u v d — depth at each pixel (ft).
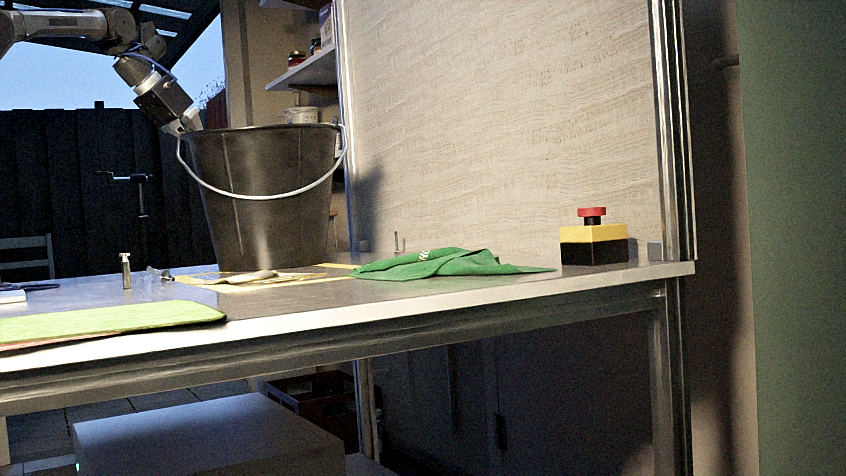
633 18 3.546
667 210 3.349
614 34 3.662
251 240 4.631
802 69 2.507
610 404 5.286
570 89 3.972
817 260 2.517
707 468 4.545
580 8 3.854
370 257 5.305
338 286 3.252
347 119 6.251
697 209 4.470
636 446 5.084
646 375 4.952
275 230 4.634
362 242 6.210
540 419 6.040
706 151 4.375
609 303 3.179
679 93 3.306
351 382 9.335
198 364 2.344
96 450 3.414
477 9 4.646
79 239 18.986
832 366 2.495
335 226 9.624
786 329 2.644
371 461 6.104
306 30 10.008
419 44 5.288
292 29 10.445
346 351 2.559
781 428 2.689
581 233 3.432
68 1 15.627
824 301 2.505
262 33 10.245
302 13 10.089
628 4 3.566
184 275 4.692
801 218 2.558
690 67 4.427
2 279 18.061
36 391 2.117
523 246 4.435
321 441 3.352
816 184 2.498
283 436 3.468
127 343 2.183
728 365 4.352
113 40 4.546
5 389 2.078
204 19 14.356
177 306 2.669
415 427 8.050
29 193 18.340
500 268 3.238
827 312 2.498
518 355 6.245
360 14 6.058
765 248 2.696
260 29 10.231
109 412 11.509
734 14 4.121
